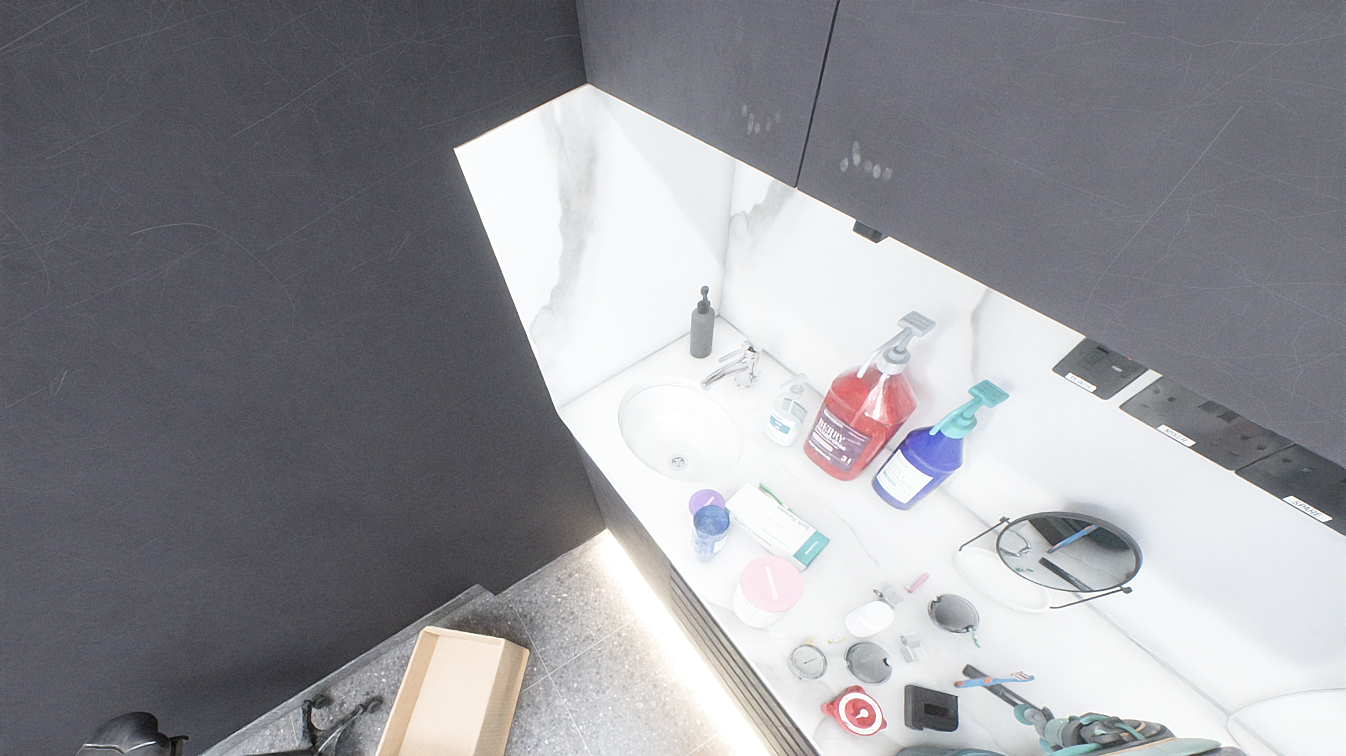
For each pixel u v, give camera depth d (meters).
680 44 0.490
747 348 1.013
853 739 0.744
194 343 0.666
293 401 0.811
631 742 1.655
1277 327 0.250
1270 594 0.559
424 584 1.728
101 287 0.569
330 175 0.603
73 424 0.747
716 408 1.176
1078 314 0.323
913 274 0.723
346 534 1.291
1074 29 0.254
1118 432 0.602
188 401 0.812
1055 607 0.759
